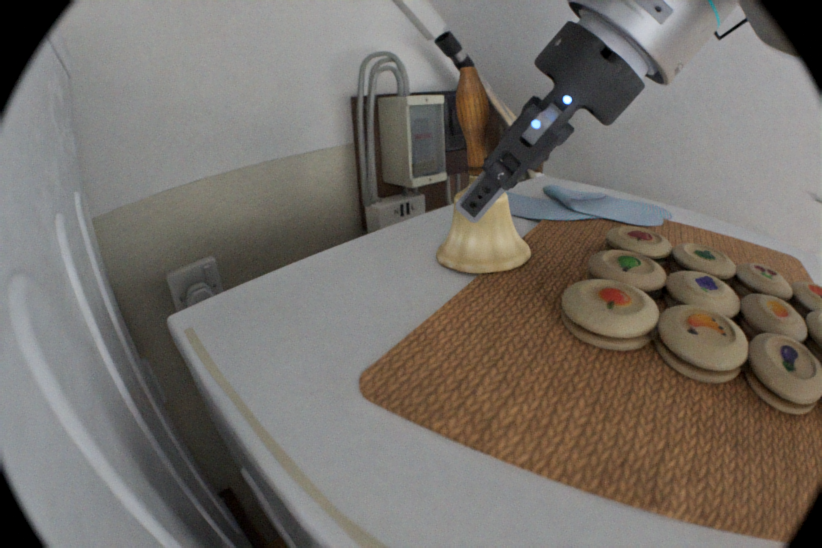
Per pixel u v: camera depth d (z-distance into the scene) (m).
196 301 0.540
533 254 0.341
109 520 0.086
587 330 0.223
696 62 0.429
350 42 0.609
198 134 0.505
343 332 0.255
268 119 0.573
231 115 0.529
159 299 0.543
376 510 0.141
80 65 0.330
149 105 0.434
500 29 0.636
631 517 0.124
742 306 0.220
